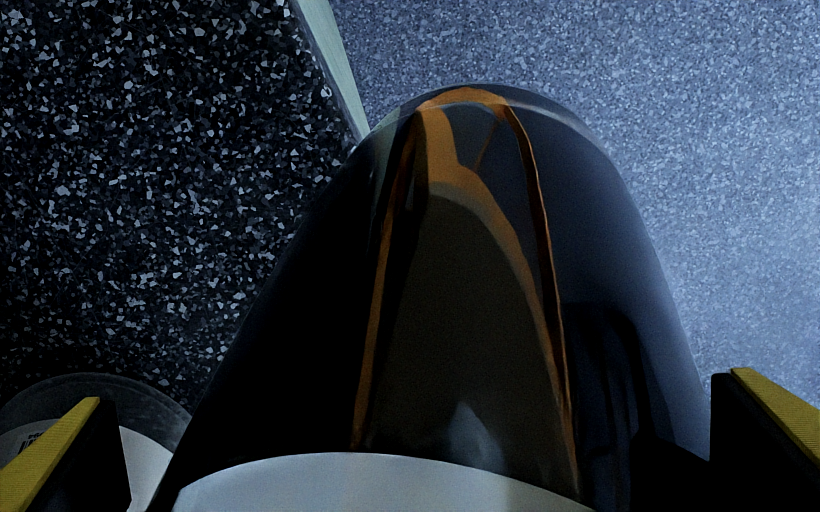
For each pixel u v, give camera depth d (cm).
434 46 110.4
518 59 110.3
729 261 119.8
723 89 110.0
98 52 23.2
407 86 112.9
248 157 24.2
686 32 107.4
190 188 24.7
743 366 126.6
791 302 121.7
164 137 24.1
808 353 124.9
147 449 24.4
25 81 23.7
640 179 115.8
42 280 26.3
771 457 8.1
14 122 24.3
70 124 24.2
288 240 25.2
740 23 106.5
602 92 111.3
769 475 8.2
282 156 24.1
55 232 25.6
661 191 116.3
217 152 24.2
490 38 109.5
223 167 24.4
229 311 26.3
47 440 10.0
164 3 22.6
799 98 109.8
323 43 48.7
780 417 8.4
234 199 24.7
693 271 120.8
